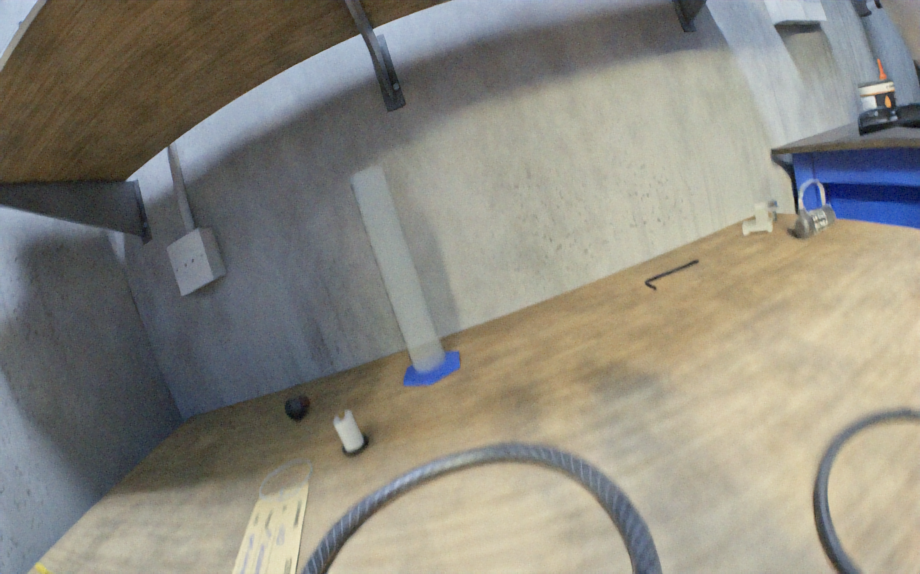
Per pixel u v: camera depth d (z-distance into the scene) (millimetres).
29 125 207
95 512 292
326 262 557
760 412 177
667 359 283
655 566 118
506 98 516
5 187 236
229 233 547
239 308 570
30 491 226
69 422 343
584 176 536
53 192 330
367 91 512
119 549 220
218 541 231
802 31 470
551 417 279
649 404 242
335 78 507
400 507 235
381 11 430
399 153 530
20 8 241
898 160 257
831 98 494
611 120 520
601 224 549
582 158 531
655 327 342
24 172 258
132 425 476
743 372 218
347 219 546
